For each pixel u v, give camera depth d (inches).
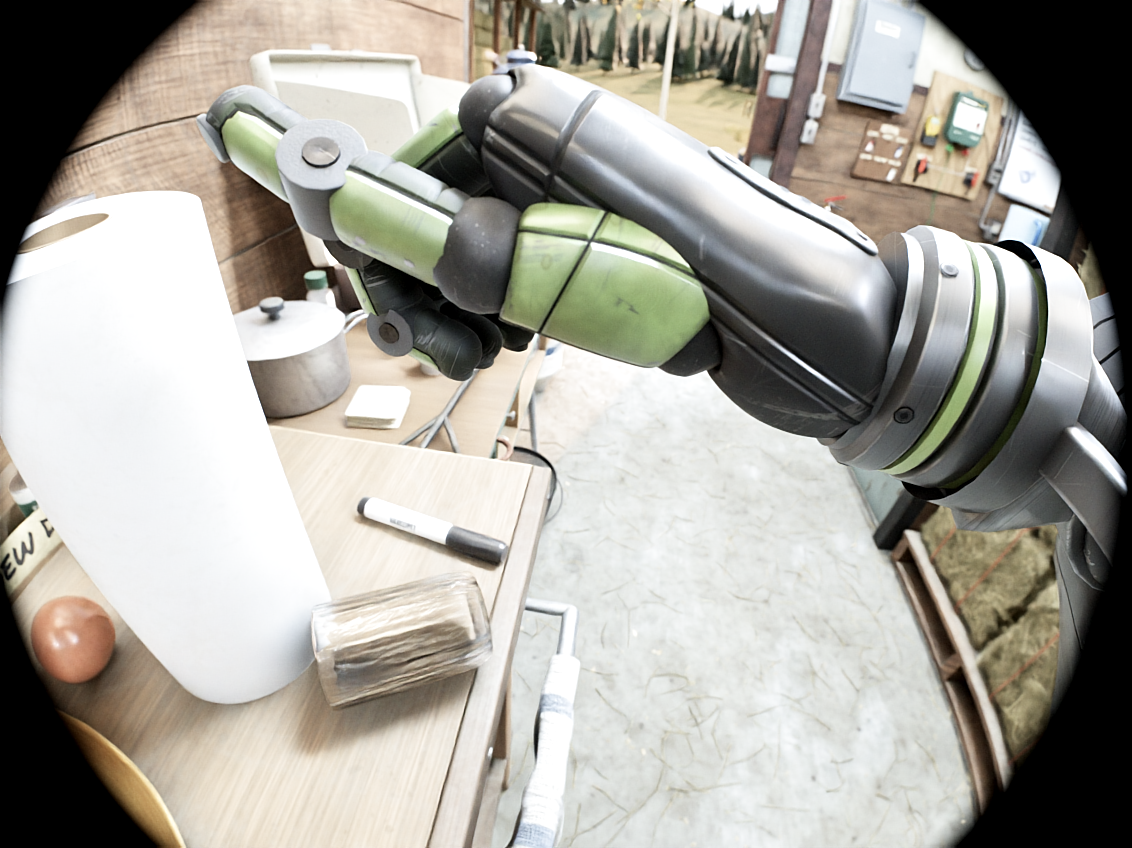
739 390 4.13
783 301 3.47
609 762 41.43
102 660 10.82
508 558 15.81
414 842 9.55
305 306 25.91
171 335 6.82
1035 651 36.74
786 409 4.06
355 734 11.23
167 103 22.60
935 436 3.72
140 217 6.71
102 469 6.77
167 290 6.57
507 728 30.76
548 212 3.50
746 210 3.49
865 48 83.20
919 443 3.84
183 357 7.12
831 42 86.86
